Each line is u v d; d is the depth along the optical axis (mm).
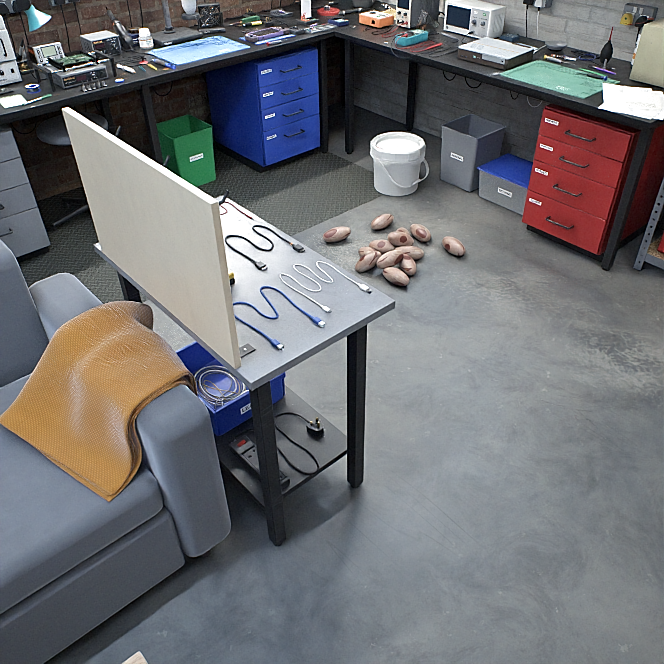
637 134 2711
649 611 1773
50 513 1498
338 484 2120
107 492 1529
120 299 2941
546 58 3197
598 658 1677
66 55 3351
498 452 2216
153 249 1534
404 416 2353
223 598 1819
